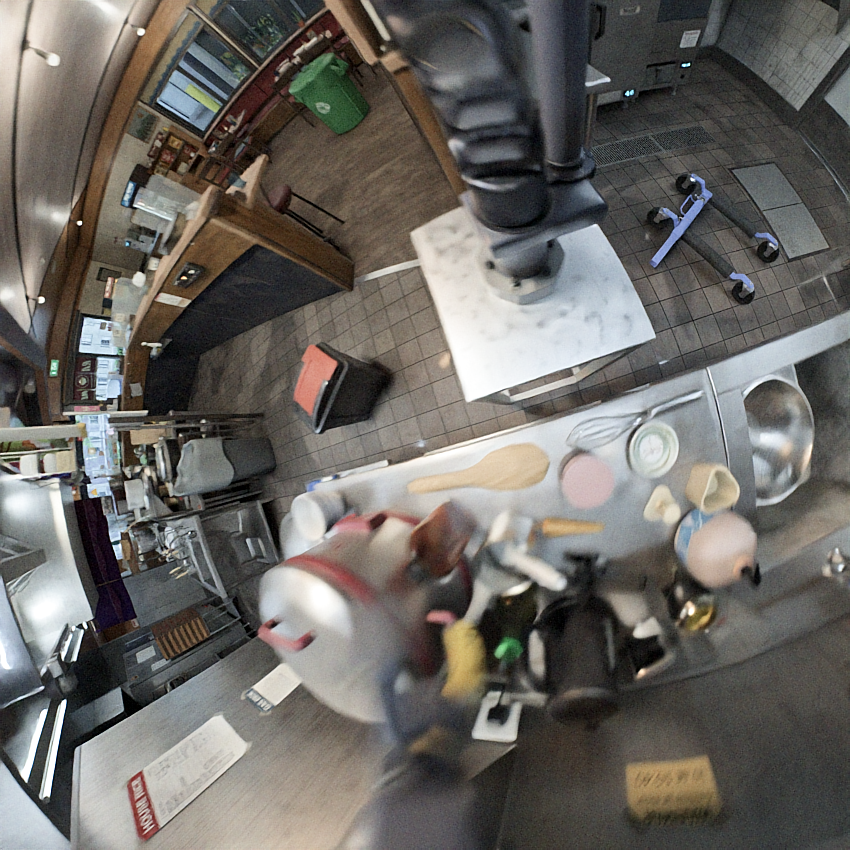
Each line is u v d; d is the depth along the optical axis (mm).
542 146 150
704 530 252
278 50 1209
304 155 2002
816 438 269
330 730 327
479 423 1334
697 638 266
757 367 253
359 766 237
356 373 1221
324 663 251
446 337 1391
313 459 1847
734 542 202
